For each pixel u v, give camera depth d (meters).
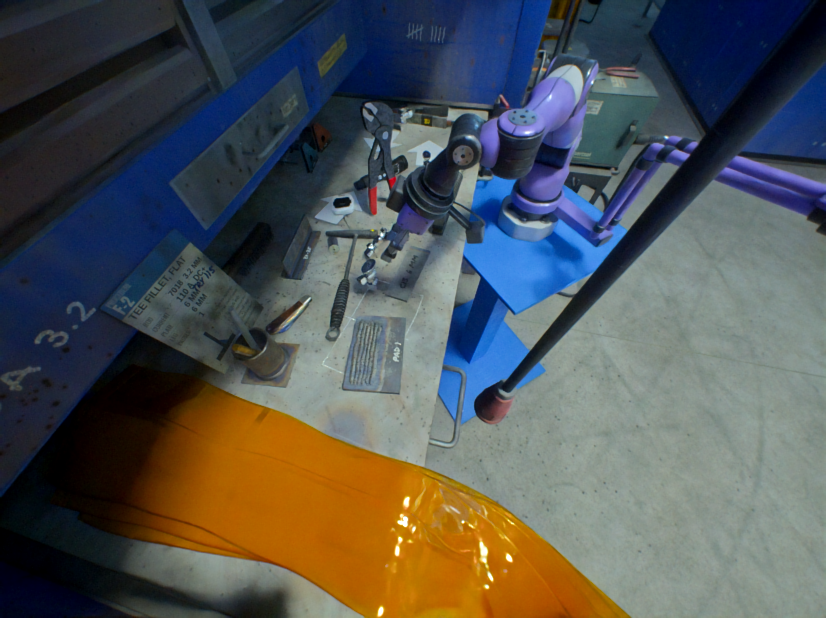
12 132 0.307
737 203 2.098
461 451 1.272
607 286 0.270
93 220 0.342
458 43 0.915
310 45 0.675
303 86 0.678
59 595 0.351
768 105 0.144
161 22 0.388
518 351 1.504
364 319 0.570
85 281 0.345
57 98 0.334
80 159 0.333
